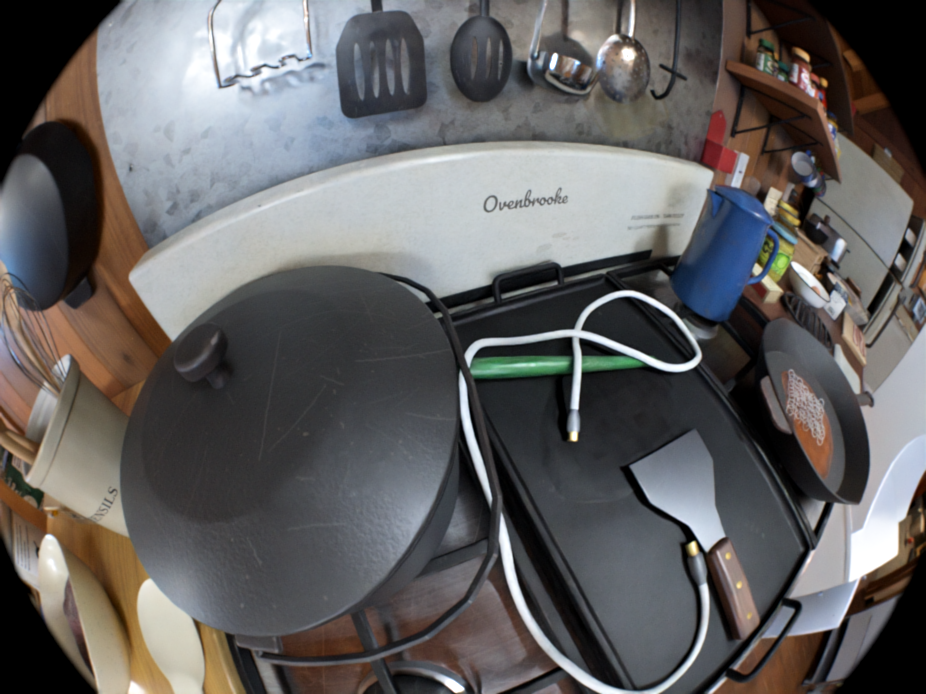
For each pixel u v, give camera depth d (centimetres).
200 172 19.5
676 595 16.4
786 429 19.4
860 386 26.1
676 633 14.0
